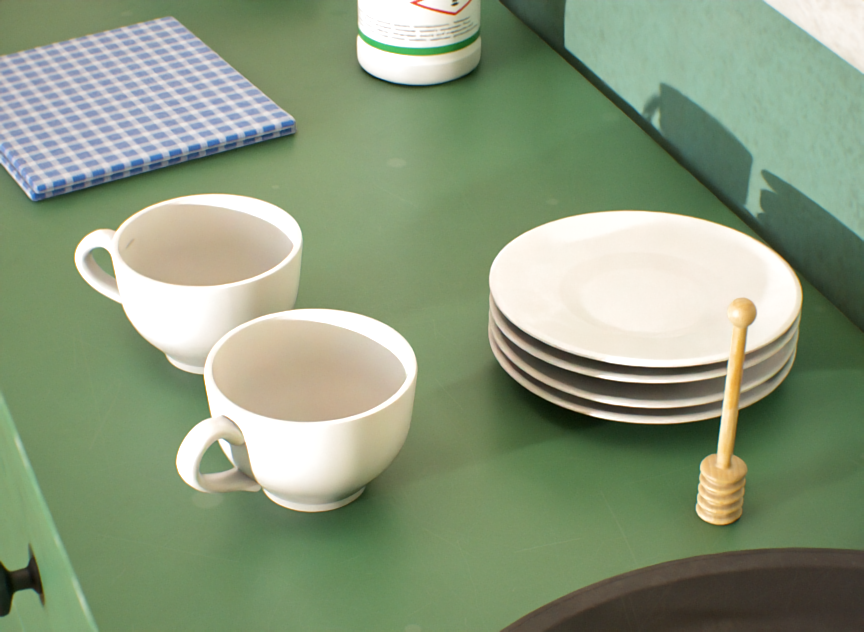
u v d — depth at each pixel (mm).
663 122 1175
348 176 1128
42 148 1134
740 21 1063
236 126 1156
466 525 860
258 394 894
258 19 1315
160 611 810
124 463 896
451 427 922
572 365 896
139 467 894
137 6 1335
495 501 875
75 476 887
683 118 1150
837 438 915
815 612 801
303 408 903
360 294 1020
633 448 908
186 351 932
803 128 1026
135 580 826
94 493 877
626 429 921
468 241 1067
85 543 847
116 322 996
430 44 1210
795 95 1026
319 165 1139
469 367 964
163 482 884
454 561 839
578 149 1158
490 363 967
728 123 1101
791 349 930
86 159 1122
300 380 903
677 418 898
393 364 879
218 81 1208
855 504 873
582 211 1095
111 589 821
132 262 963
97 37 1265
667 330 925
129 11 1328
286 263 926
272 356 894
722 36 1086
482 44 1282
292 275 935
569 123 1186
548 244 981
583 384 908
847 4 950
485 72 1246
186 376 956
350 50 1273
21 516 1058
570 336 904
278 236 972
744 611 800
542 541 851
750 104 1073
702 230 994
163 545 846
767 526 860
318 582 827
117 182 1122
